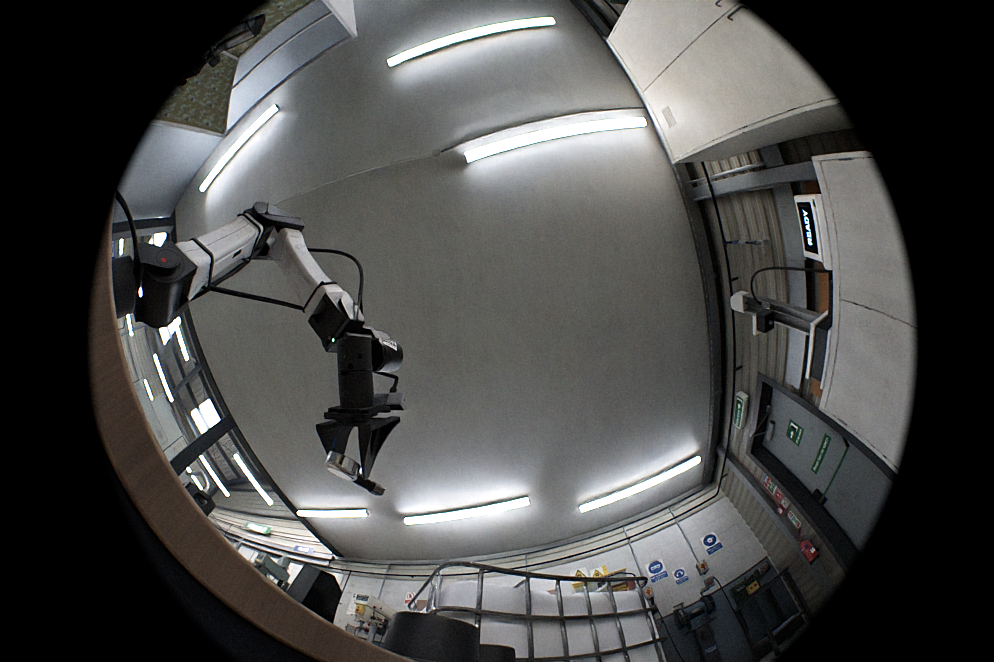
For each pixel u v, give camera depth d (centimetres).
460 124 164.5
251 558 303.3
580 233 190.8
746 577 115.8
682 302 204.9
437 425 239.1
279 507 501.5
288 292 201.9
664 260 194.9
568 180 178.6
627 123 154.2
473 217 187.9
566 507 273.5
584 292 204.1
